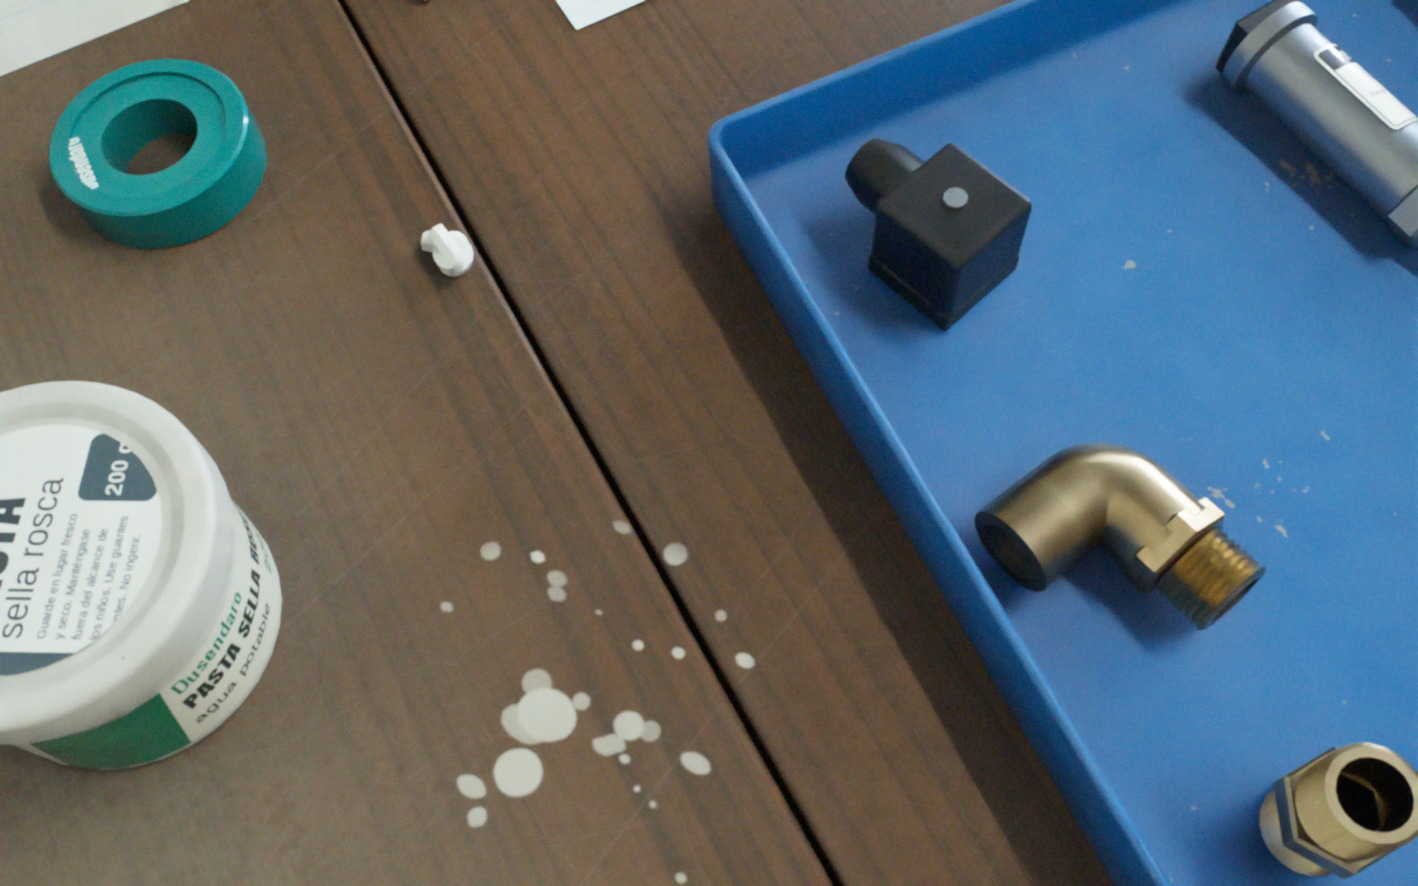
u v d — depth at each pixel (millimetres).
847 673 307
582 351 348
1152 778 290
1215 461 323
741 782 297
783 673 307
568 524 326
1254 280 346
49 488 275
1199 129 368
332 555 325
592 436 337
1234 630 304
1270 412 329
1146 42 382
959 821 291
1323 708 296
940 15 394
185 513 271
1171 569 290
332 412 343
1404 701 296
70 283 364
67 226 372
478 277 359
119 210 353
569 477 332
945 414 332
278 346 352
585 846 292
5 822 299
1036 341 340
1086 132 369
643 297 354
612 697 306
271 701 309
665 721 303
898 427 331
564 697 307
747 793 295
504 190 372
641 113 382
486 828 294
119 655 258
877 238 335
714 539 323
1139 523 293
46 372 351
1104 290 346
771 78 386
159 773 303
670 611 315
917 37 390
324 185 375
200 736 302
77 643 260
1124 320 342
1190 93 373
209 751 305
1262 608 306
